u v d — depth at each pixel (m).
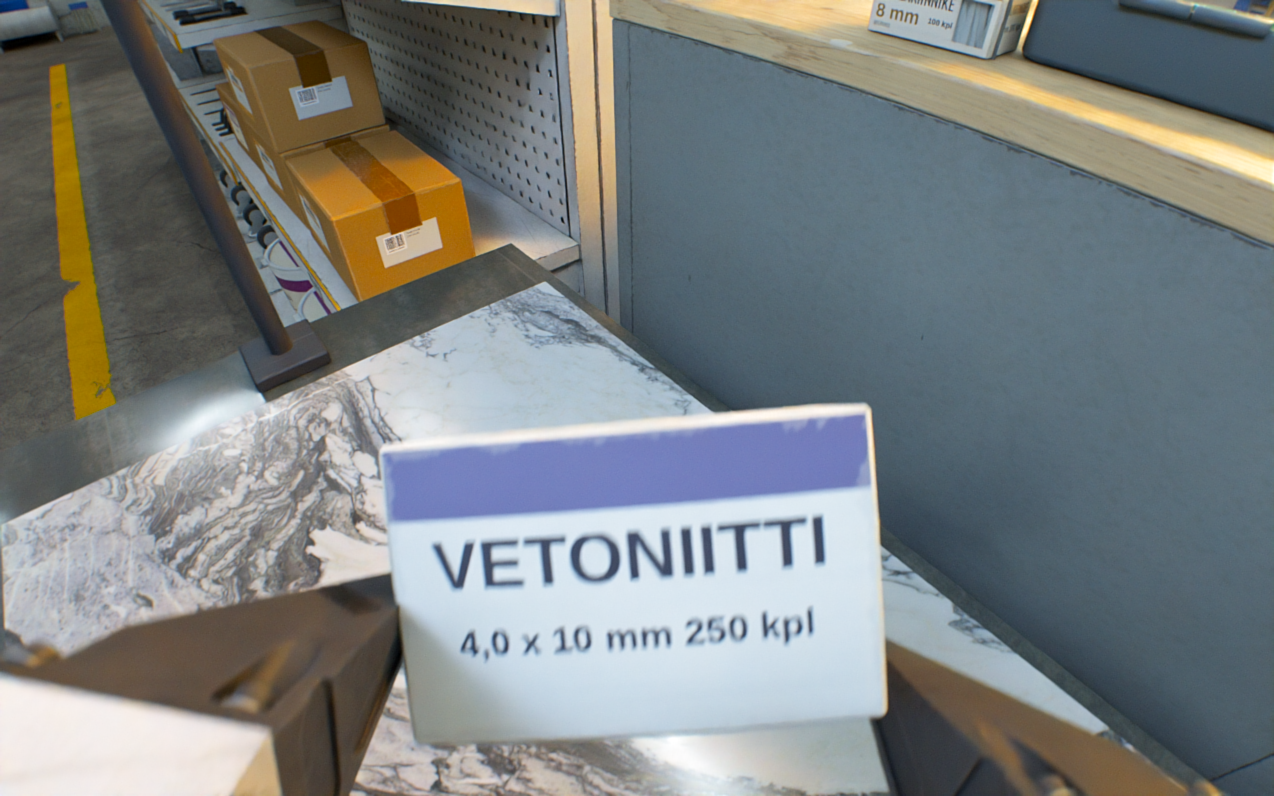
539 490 0.104
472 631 0.104
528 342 0.497
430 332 0.505
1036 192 0.313
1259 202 0.239
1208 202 0.254
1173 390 0.301
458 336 0.502
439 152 1.271
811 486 0.102
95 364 1.630
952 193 0.351
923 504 0.486
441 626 0.104
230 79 0.985
